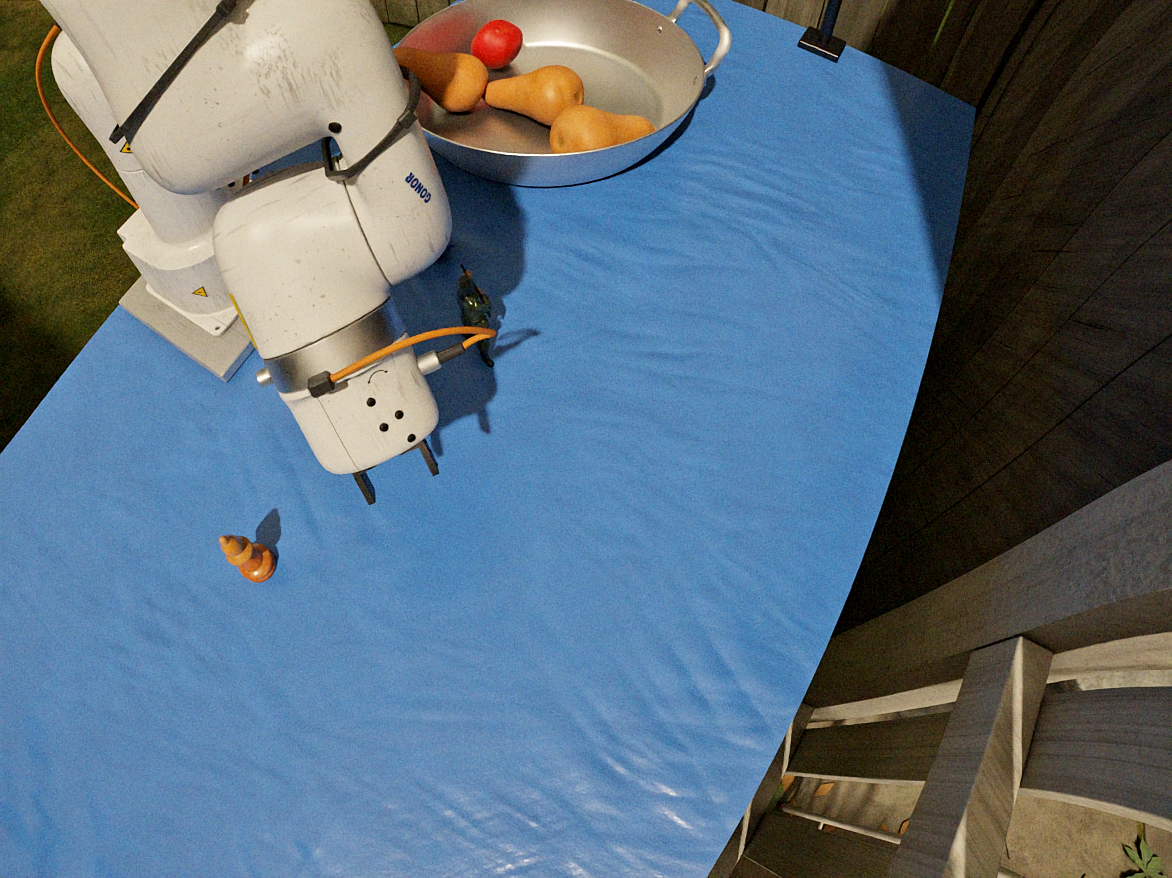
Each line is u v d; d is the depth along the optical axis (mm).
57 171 1753
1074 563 356
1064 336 553
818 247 634
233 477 514
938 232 655
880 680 616
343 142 262
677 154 688
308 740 424
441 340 576
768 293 605
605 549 496
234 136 236
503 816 406
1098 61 687
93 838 376
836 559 493
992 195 1018
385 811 404
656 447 534
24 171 1760
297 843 387
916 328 594
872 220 656
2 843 373
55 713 413
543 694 447
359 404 337
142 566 475
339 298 310
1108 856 947
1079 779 295
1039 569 399
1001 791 334
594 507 511
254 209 286
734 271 616
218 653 448
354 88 245
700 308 595
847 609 913
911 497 869
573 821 406
